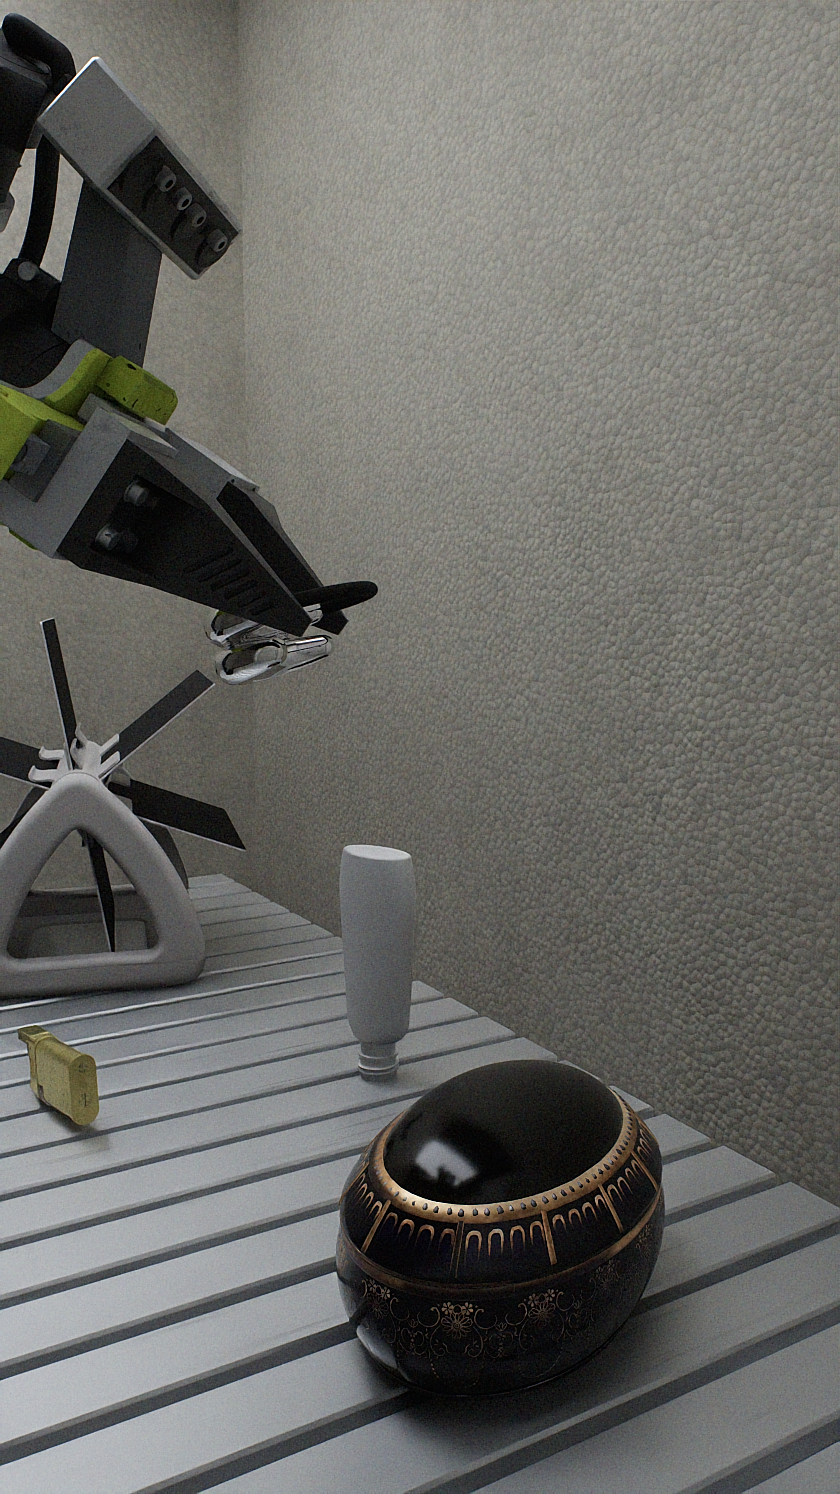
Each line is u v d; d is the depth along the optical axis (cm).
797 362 77.3
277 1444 39.8
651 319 88.7
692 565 86.9
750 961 84.7
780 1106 83.3
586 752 99.2
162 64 144.7
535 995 108.1
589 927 100.5
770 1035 83.6
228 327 152.8
